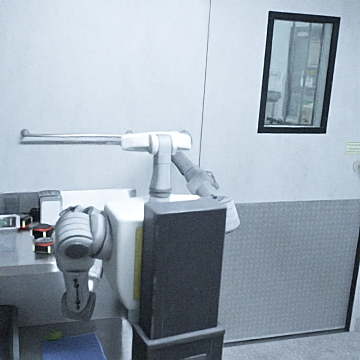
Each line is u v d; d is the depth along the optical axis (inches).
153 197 57.90
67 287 61.93
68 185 97.18
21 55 89.13
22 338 95.09
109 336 97.45
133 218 53.99
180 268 52.39
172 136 57.13
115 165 98.97
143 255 53.59
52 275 100.60
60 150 95.13
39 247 76.46
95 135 93.51
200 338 54.83
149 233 51.80
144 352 53.21
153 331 52.80
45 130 93.44
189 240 52.04
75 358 89.99
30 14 87.96
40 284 100.31
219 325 56.67
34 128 92.77
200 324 55.25
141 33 94.33
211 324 55.92
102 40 92.57
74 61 92.01
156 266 51.09
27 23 88.17
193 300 54.08
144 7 93.35
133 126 98.15
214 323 56.07
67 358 89.86
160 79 97.48
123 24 92.98
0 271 72.34
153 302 52.02
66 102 93.34
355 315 126.50
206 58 99.14
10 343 89.92
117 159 98.79
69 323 101.11
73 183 97.37
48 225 83.64
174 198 61.08
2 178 93.24
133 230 54.23
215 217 52.76
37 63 90.23
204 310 55.03
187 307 53.95
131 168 100.07
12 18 87.28
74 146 95.72
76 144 95.74
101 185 99.11
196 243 52.51
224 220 53.34
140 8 93.18
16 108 91.01
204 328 55.62
